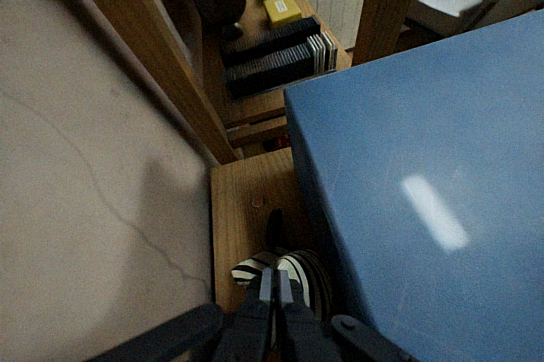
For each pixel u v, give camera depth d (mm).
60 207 138
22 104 132
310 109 187
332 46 359
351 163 151
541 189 118
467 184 128
